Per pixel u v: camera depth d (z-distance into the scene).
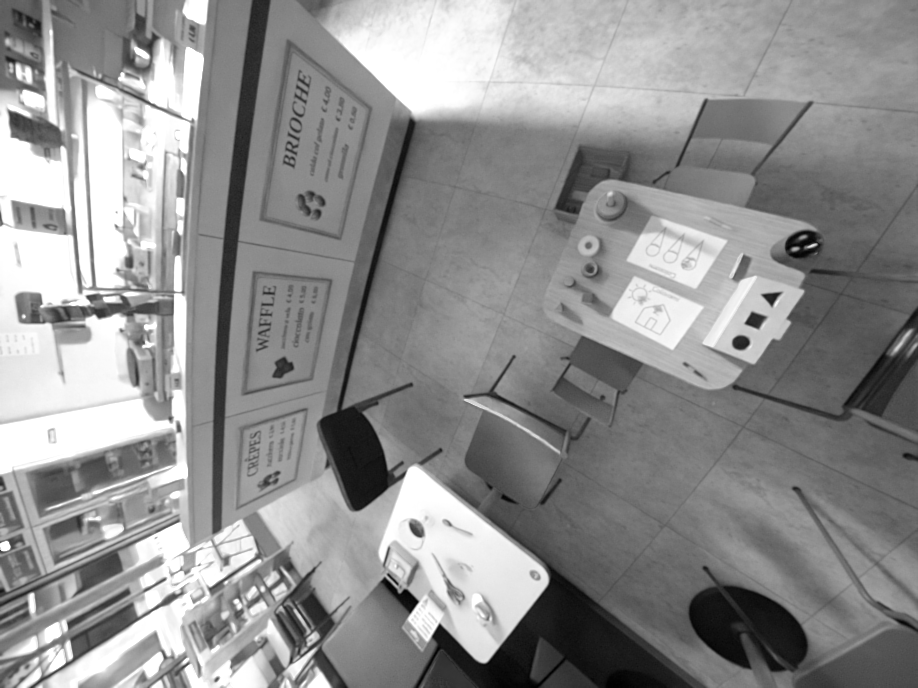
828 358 0.921
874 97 0.798
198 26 0.850
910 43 0.746
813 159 0.888
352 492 1.200
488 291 1.597
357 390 2.275
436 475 1.935
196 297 1.163
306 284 1.581
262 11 0.922
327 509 2.736
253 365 1.520
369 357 2.158
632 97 1.141
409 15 1.671
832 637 0.967
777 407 1.007
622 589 1.367
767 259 0.667
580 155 1.203
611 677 1.112
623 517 1.337
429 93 1.657
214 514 1.702
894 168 0.795
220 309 1.261
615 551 1.370
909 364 0.574
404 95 1.754
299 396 1.901
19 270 1.904
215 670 2.276
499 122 1.456
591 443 1.388
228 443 1.590
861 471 0.900
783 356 0.985
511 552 0.848
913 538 0.844
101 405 2.637
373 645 1.265
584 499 1.430
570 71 1.251
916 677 0.600
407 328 1.931
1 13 1.445
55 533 2.493
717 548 1.144
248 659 2.381
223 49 0.893
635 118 1.146
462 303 1.691
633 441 1.287
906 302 0.813
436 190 1.703
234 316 1.331
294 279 1.507
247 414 1.619
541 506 1.558
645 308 0.822
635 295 0.832
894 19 0.756
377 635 1.305
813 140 0.882
